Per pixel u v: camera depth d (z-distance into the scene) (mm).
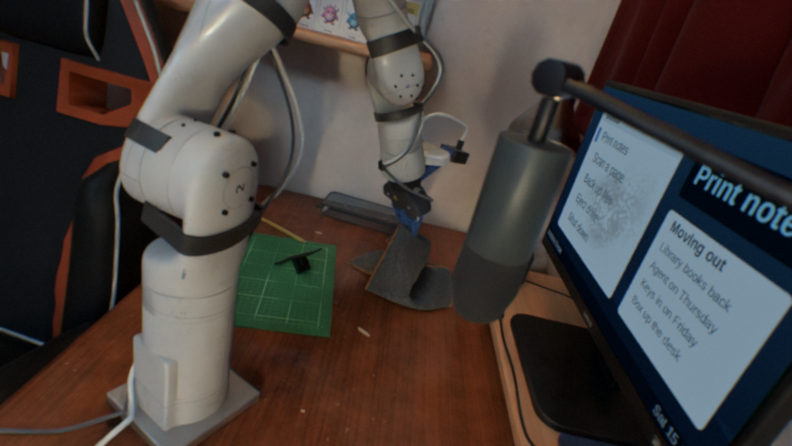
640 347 450
